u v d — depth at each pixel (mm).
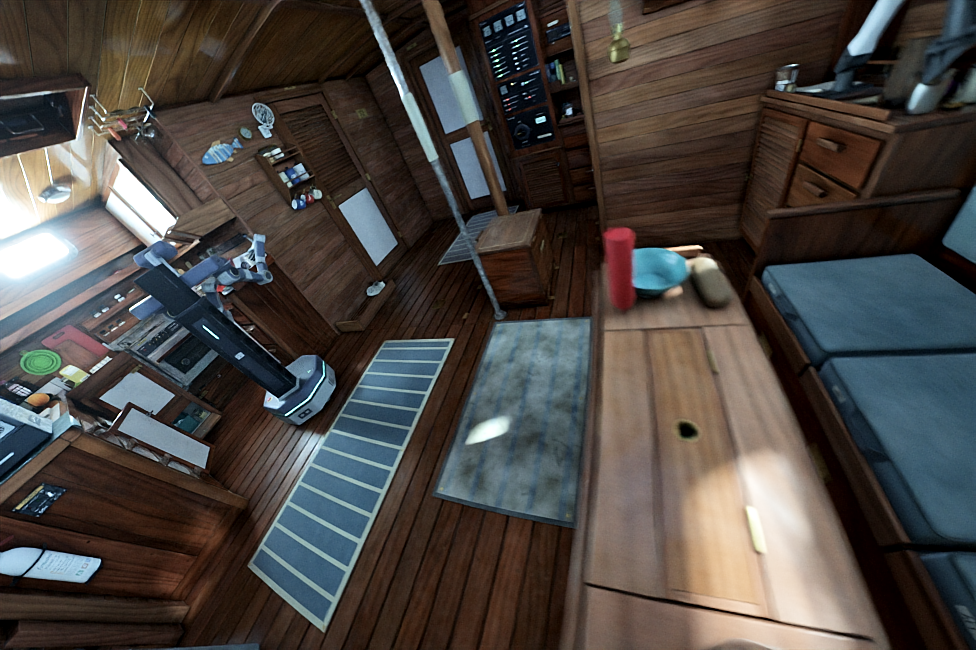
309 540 1192
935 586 344
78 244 1695
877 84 849
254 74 1649
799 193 1023
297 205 2126
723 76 1179
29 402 1445
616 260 526
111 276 1871
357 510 1246
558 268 2174
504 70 2115
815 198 933
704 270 595
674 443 407
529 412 1366
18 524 719
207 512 1274
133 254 2081
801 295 809
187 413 2129
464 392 1598
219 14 1038
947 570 338
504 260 1742
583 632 284
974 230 603
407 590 938
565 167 2593
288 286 2152
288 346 2133
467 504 1127
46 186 1254
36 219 1427
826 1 888
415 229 3752
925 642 336
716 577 276
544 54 2083
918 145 598
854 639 200
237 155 1758
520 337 1764
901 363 561
